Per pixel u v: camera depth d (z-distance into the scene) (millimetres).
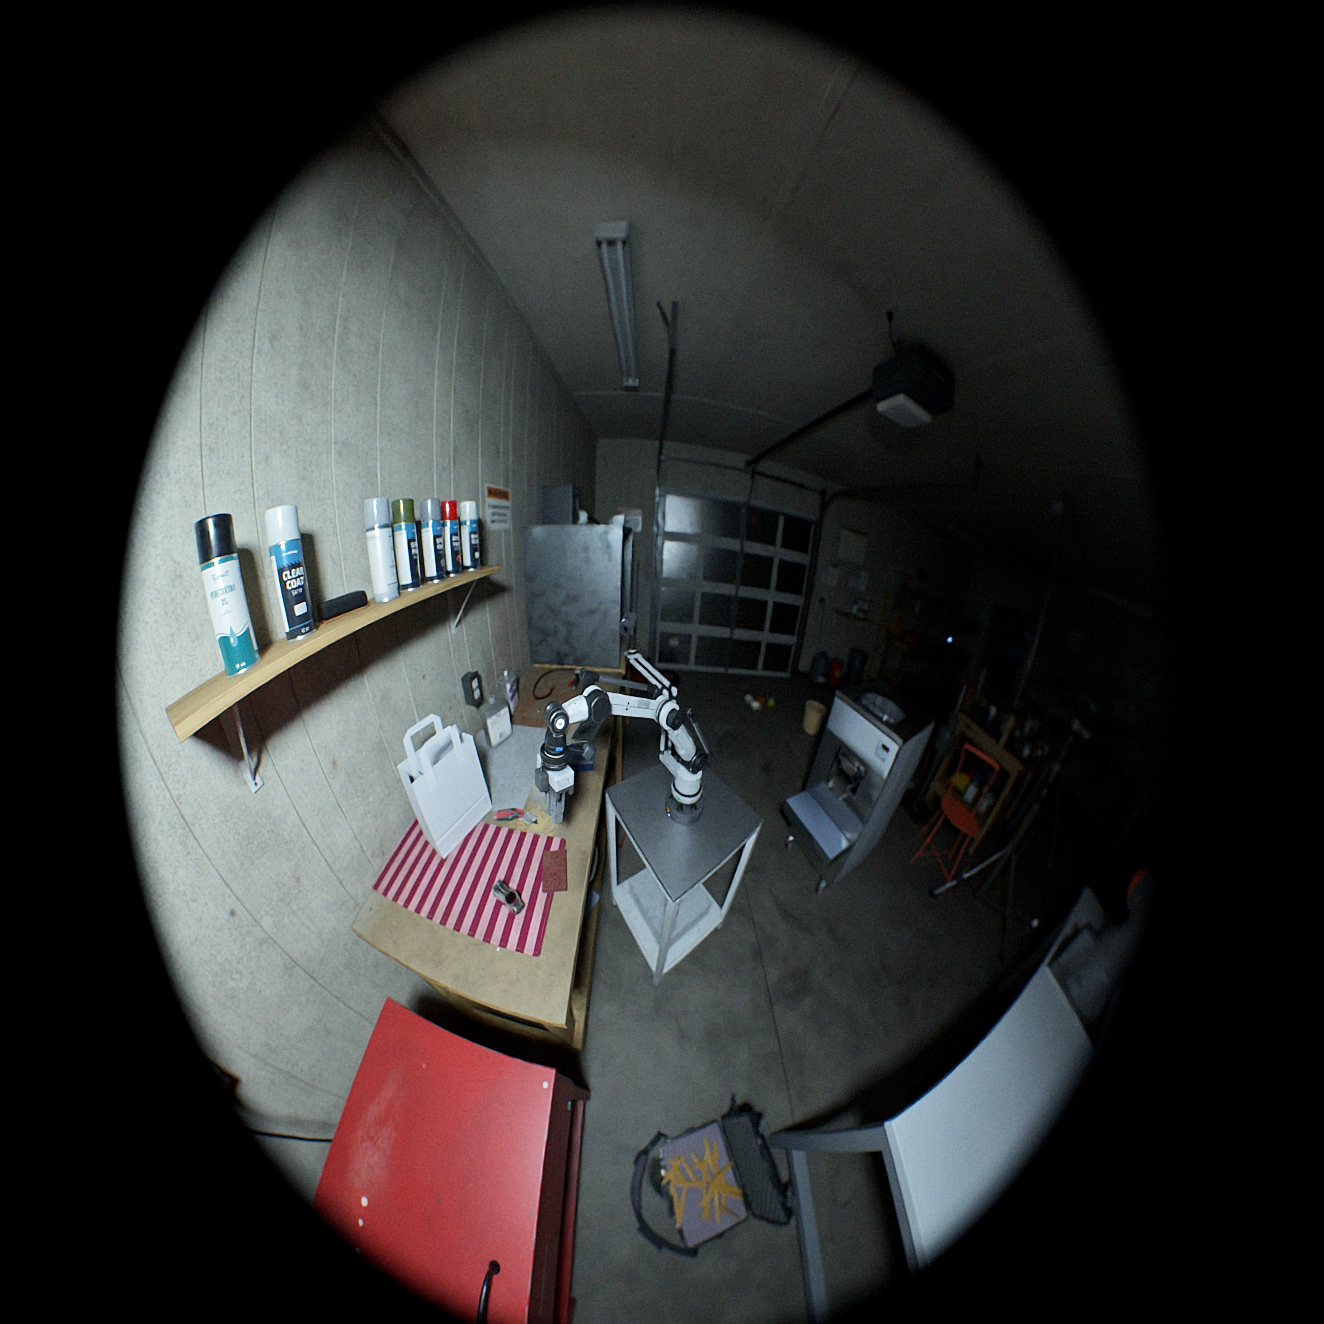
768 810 2055
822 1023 843
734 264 648
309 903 273
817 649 4138
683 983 1088
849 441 1884
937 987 756
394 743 627
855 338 794
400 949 393
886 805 1234
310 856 304
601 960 1159
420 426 574
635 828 952
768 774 2406
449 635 900
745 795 2192
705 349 1265
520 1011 386
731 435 2602
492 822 762
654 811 1022
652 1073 758
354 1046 254
